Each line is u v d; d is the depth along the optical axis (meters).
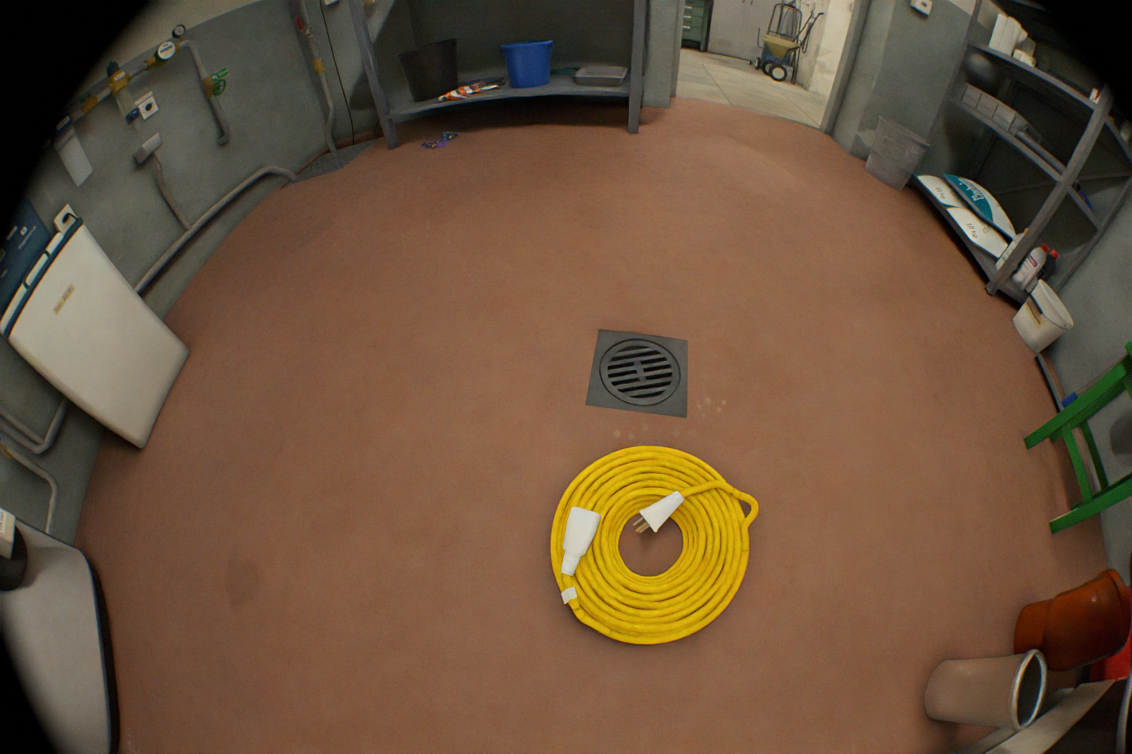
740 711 0.391
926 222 1.031
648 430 0.574
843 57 0.984
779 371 0.627
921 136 1.004
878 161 1.210
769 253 0.787
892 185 1.148
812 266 0.776
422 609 0.454
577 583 0.444
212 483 0.523
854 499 0.519
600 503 0.488
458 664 0.423
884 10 0.537
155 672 0.311
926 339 0.690
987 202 0.767
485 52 1.127
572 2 0.889
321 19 0.722
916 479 0.530
